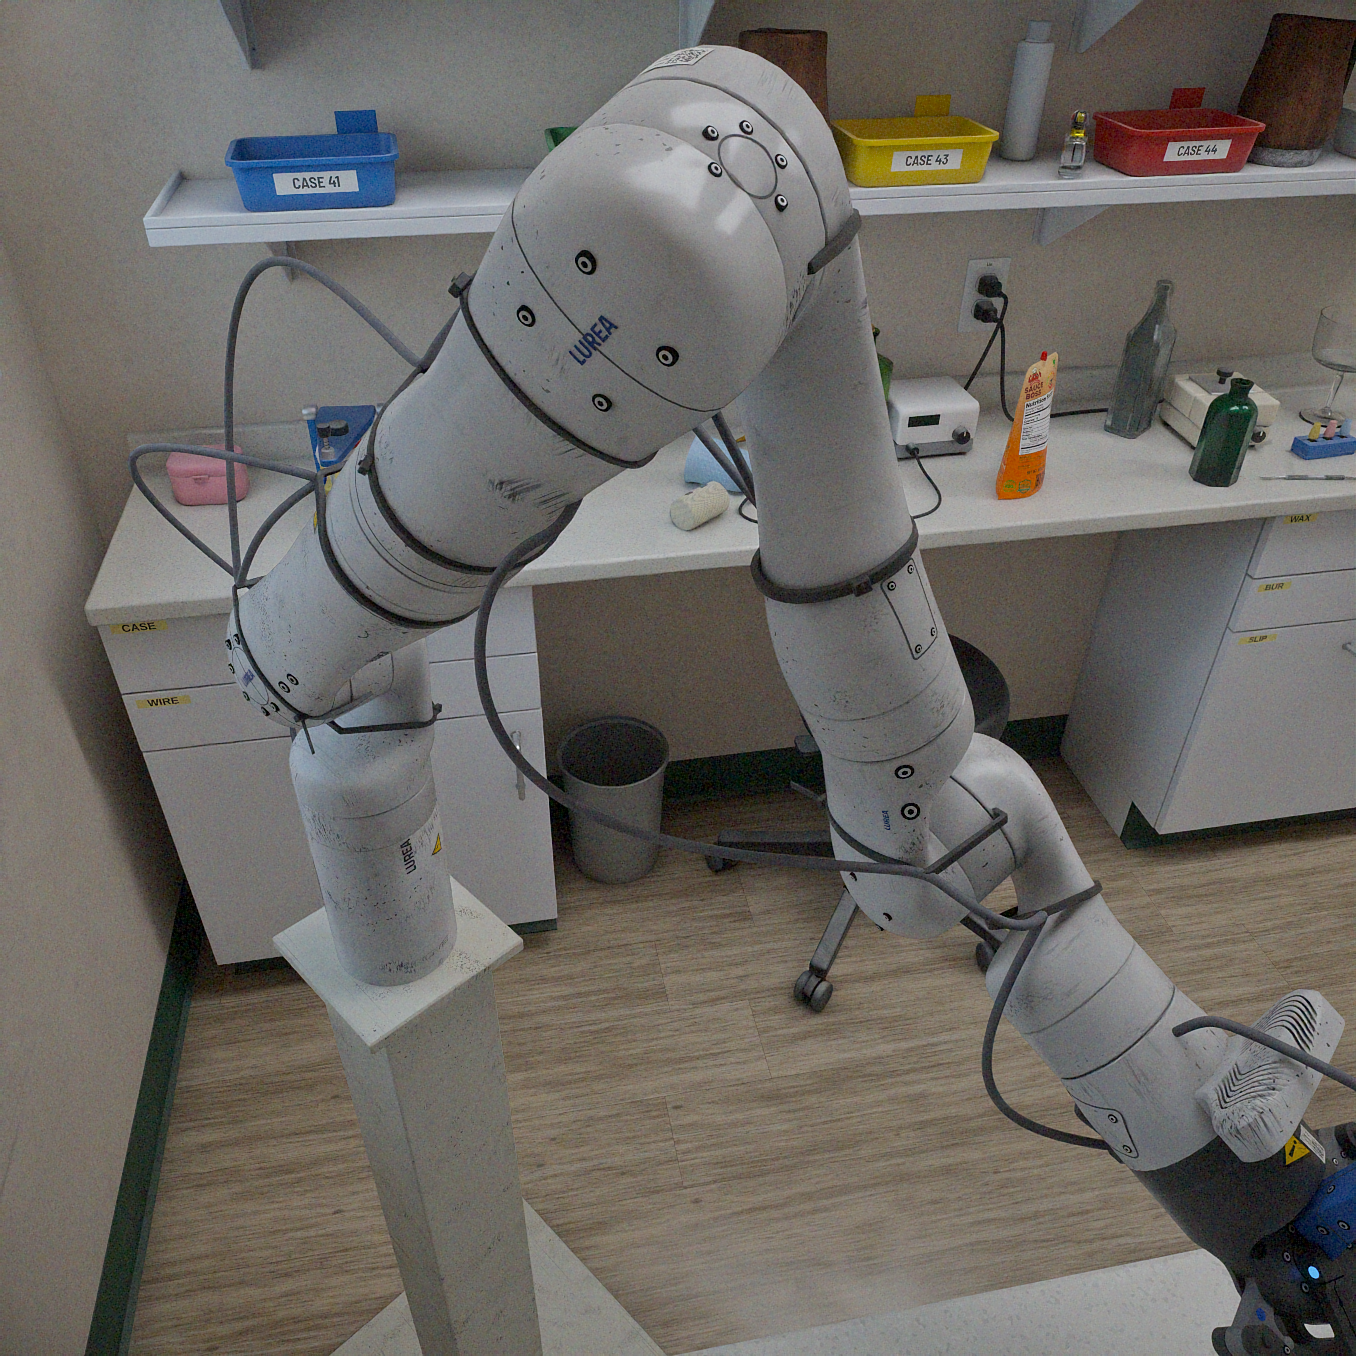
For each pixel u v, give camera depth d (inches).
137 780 70.34
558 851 85.72
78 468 65.76
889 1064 71.21
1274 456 69.37
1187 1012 20.26
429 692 28.75
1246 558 69.43
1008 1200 64.22
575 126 60.15
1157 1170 19.93
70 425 64.37
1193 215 69.65
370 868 30.42
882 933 79.65
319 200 53.37
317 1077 70.11
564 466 15.68
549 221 12.72
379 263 62.36
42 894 54.44
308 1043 72.05
